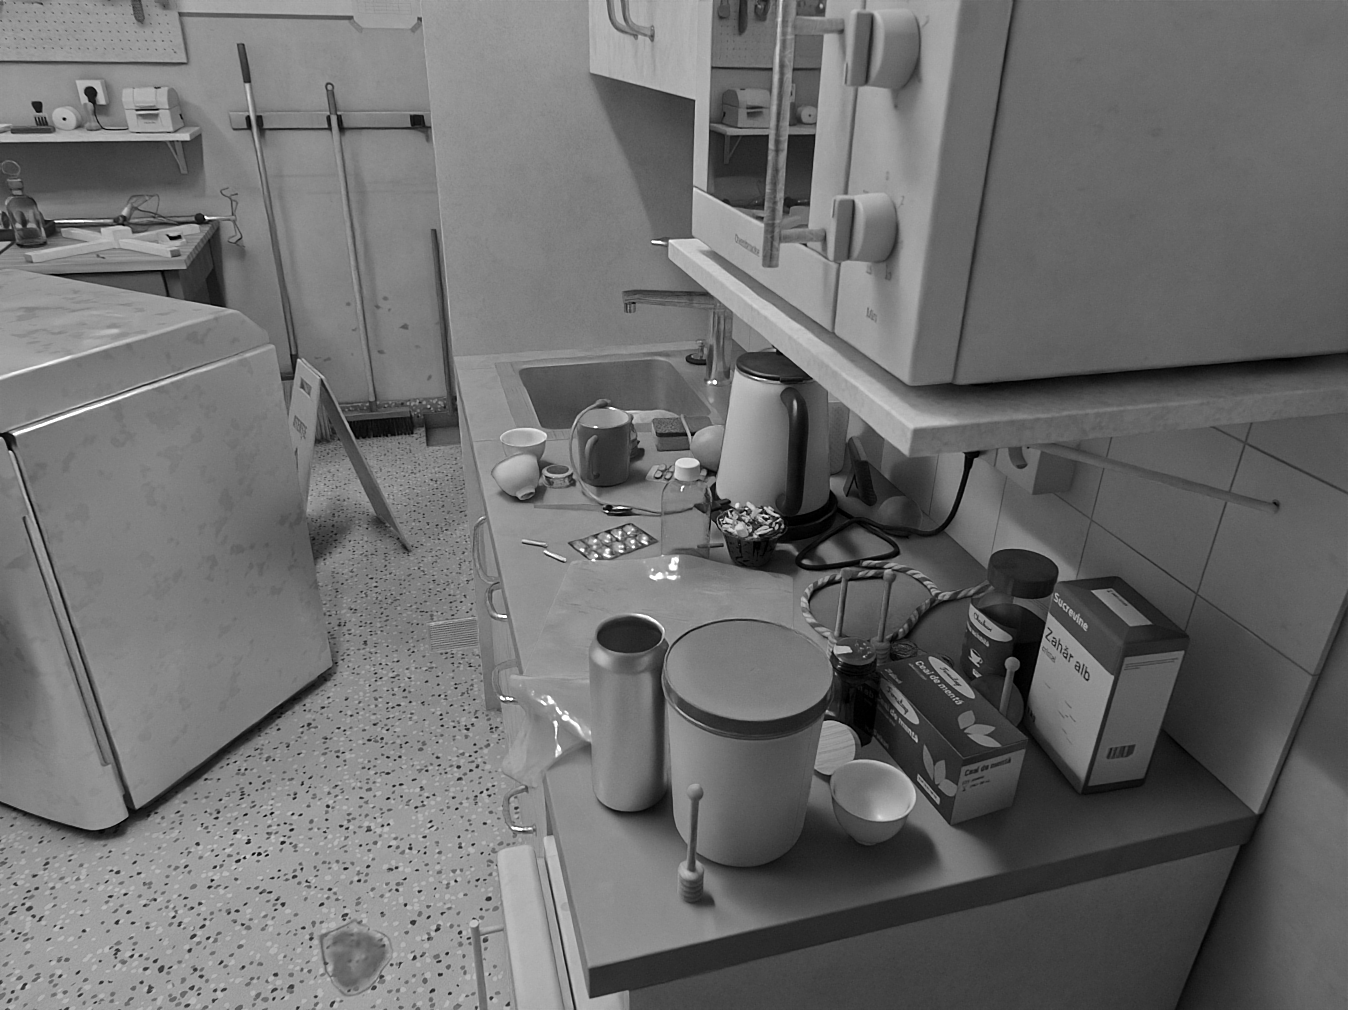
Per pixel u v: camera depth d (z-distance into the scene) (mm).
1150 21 501
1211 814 824
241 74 3199
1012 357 573
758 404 1193
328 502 3287
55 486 1649
